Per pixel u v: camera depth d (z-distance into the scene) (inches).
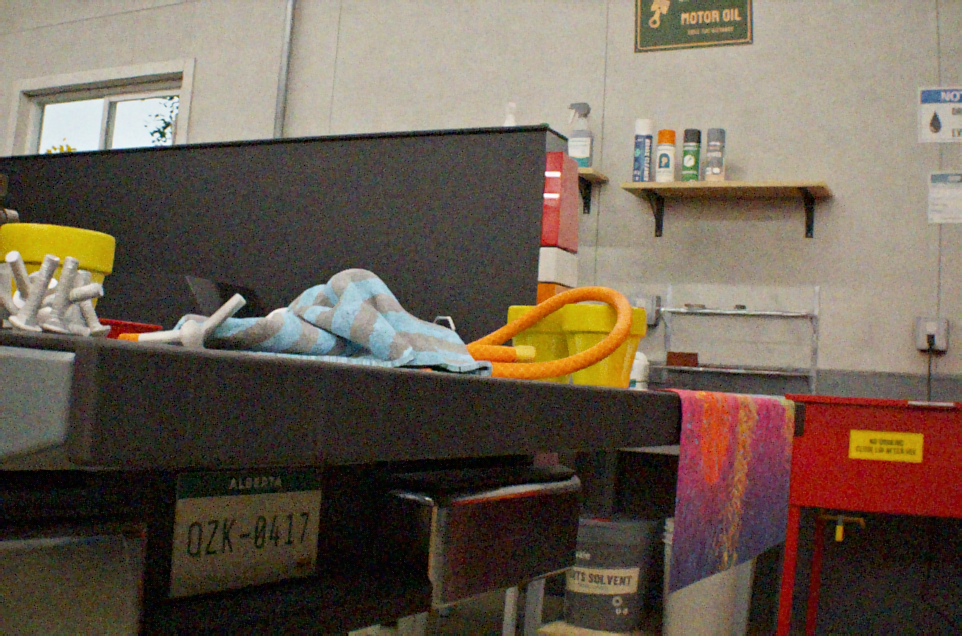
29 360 20.00
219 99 201.72
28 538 38.70
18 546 38.22
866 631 134.10
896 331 137.58
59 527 40.09
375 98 184.10
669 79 158.22
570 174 88.09
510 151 88.62
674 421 47.54
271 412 23.44
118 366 19.62
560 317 56.08
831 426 115.66
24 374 20.03
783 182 140.20
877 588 134.25
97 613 41.44
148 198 108.23
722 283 150.68
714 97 154.40
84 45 222.89
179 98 210.82
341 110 187.33
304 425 24.45
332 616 55.16
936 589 130.22
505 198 88.34
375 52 185.28
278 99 191.29
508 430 33.26
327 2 191.85
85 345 19.29
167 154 107.66
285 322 32.59
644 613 144.55
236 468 55.85
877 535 135.31
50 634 39.36
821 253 144.04
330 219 96.73
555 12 169.00
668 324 153.80
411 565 65.10
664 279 155.08
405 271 92.22
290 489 59.57
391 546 65.95
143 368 20.17
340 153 97.07
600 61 164.17
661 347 154.06
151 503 50.57
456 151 91.16
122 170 110.60
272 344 32.35
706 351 150.65
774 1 151.29
